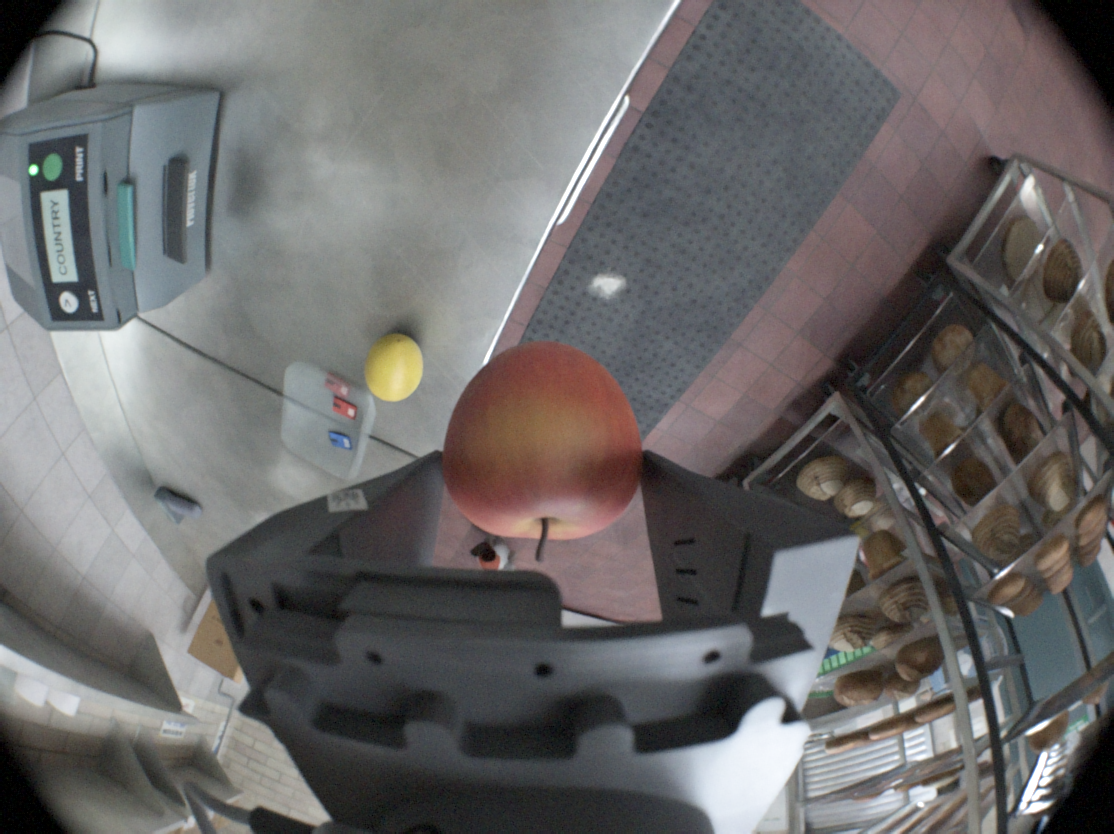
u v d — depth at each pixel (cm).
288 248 31.9
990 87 47.7
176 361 42.8
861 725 189.7
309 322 37.0
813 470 126.4
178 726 90.0
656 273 117.9
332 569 5.3
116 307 22.8
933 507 116.7
